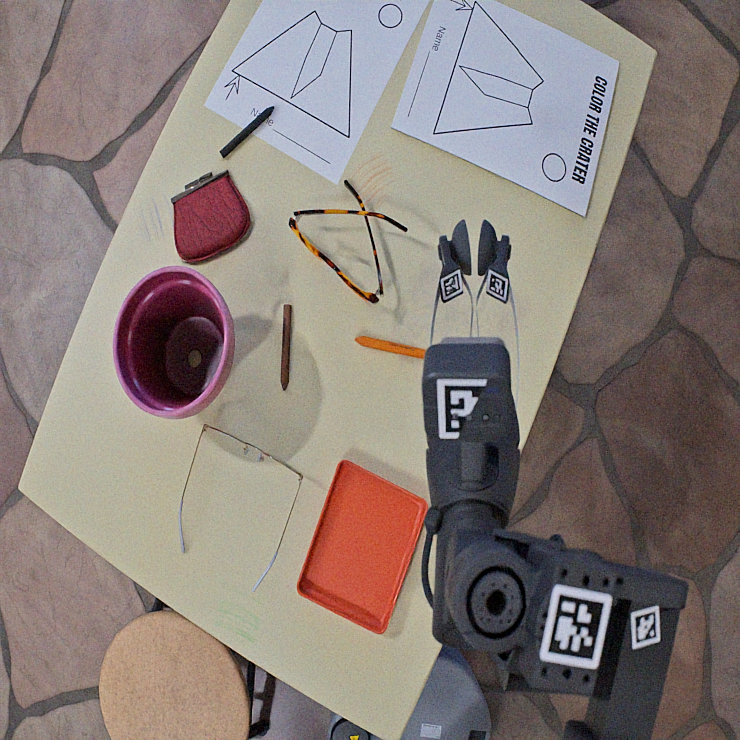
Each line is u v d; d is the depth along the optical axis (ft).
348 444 2.737
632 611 1.010
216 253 2.772
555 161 2.813
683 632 4.445
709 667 4.428
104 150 4.759
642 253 4.668
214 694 3.384
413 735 3.899
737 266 4.671
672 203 4.709
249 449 2.737
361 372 2.760
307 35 2.881
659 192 4.706
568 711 4.409
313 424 2.744
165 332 2.700
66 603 4.480
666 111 4.760
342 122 2.845
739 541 4.504
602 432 4.572
